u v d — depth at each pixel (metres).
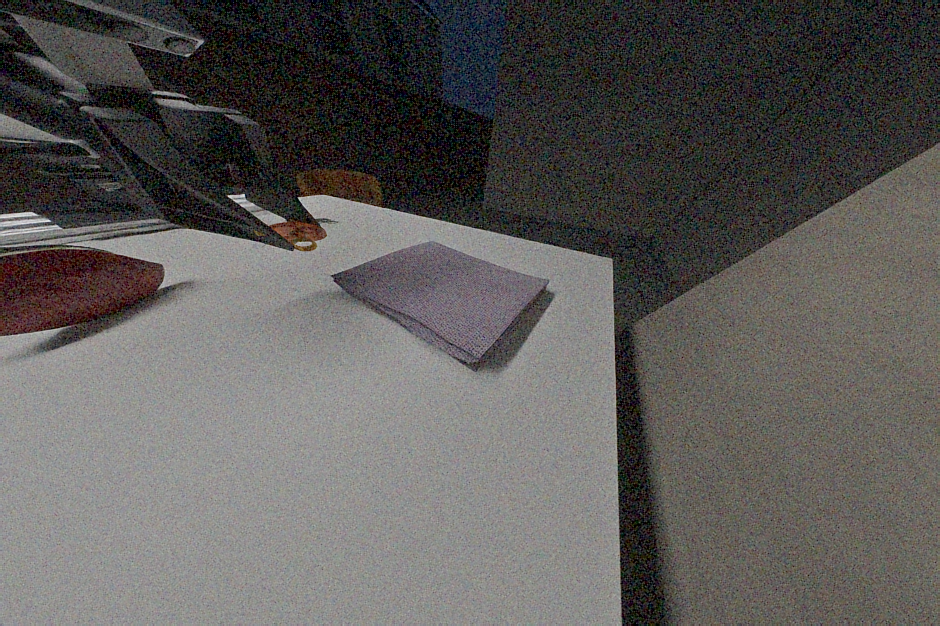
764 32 1.468
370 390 0.166
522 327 0.241
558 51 1.934
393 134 3.348
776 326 0.235
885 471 0.135
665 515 0.236
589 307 0.284
